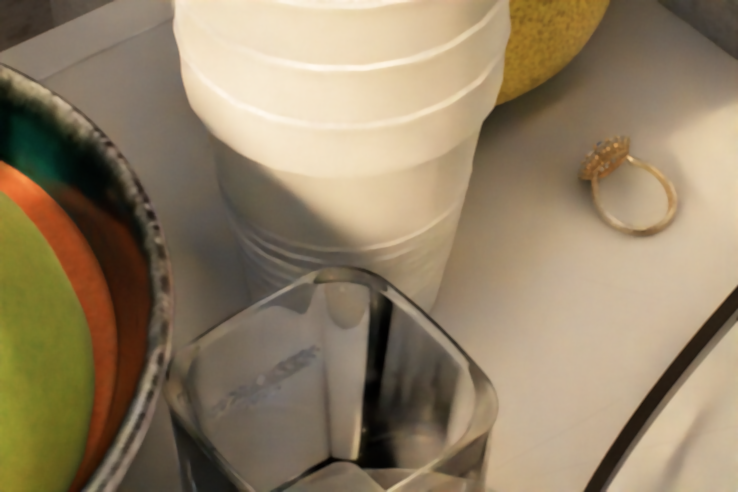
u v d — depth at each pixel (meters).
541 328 0.405
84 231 0.364
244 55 0.325
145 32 0.474
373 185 0.349
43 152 0.371
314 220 0.358
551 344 0.402
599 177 0.428
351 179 0.346
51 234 0.366
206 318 0.406
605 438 0.384
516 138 0.447
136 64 0.465
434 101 0.335
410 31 0.318
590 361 0.399
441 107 0.336
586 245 0.423
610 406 0.390
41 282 0.289
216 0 0.322
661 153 0.444
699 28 0.476
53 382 0.285
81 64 0.465
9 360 0.278
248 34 0.322
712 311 0.409
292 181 0.349
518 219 0.428
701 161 0.442
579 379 0.395
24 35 0.886
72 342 0.292
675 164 0.441
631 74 0.464
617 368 0.397
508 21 0.353
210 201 0.432
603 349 0.401
